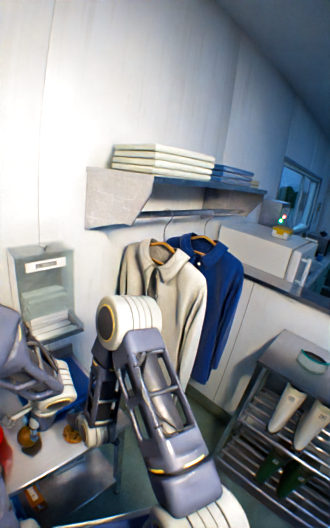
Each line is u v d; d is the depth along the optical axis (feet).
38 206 2.783
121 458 3.277
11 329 0.712
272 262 4.938
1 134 2.183
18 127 2.276
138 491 3.957
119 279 4.156
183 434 1.029
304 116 7.744
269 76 5.267
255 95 5.107
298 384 2.995
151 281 3.489
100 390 1.514
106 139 3.076
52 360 1.175
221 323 3.715
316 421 2.977
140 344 1.260
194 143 4.269
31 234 2.830
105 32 2.436
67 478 3.419
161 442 0.969
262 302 4.612
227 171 3.413
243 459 4.763
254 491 4.039
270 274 4.804
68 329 2.971
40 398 1.077
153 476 0.951
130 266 3.648
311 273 8.906
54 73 2.285
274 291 4.399
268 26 3.684
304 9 2.915
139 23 2.656
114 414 1.653
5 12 1.674
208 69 3.821
